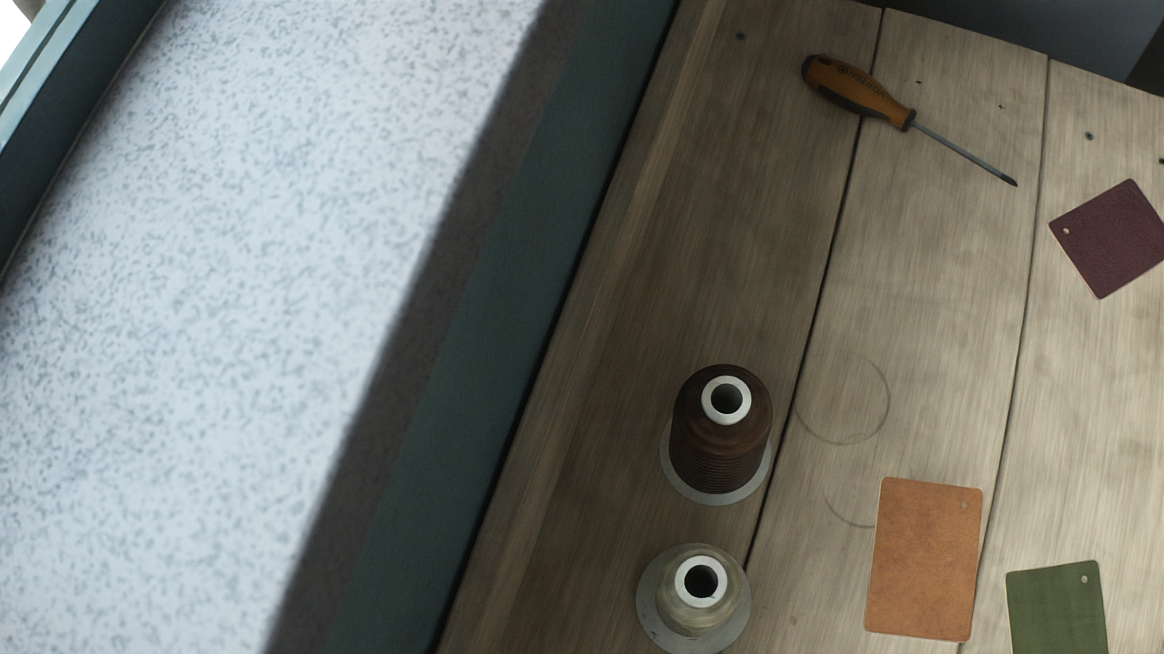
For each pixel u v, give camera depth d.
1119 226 0.600
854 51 0.678
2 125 0.251
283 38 0.284
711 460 0.479
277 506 0.223
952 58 0.670
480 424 0.450
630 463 0.569
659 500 0.558
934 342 0.582
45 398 0.241
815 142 0.648
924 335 0.584
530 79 0.286
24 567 0.221
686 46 0.598
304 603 0.225
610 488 0.564
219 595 0.215
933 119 0.649
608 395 0.587
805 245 0.617
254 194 0.260
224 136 0.270
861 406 0.570
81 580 0.218
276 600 0.214
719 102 0.668
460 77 0.270
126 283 0.253
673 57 0.595
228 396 0.236
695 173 0.645
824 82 0.639
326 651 0.325
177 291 0.250
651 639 0.523
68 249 0.260
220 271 0.251
